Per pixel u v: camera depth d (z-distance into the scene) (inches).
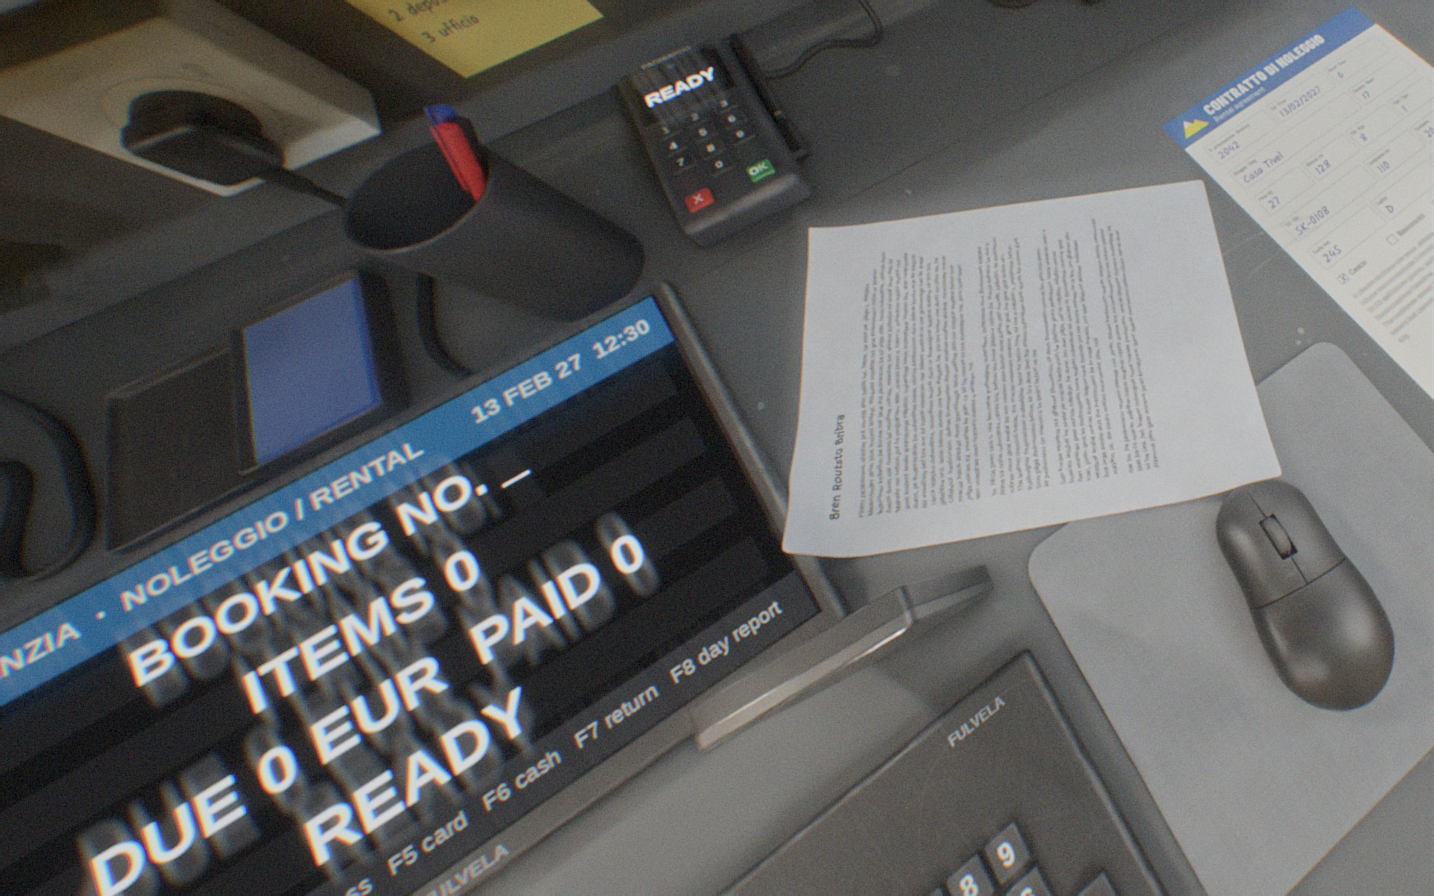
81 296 13.71
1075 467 12.62
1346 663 9.94
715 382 11.94
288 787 9.57
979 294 14.26
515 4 14.18
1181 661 11.10
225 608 10.12
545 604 10.58
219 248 14.50
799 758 10.63
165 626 9.98
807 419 13.07
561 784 9.93
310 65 12.65
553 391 11.55
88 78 10.39
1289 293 14.35
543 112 16.33
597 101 16.73
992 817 9.86
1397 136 16.20
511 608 10.52
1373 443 12.74
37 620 9.84
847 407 13.16
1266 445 12.42
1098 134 16.28
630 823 10.25
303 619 10.19
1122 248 14.78
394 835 9.55
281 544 10.45
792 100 16.75
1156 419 13.03
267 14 12.04
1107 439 12.86
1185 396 13.24
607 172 15.75
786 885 9.51
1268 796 10.29
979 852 9.61
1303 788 10.34
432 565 10.57
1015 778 10.07
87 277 13.52
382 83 13.89
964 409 13.13
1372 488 12.37
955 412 13.10
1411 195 15.42
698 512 11.22
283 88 11.90
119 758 9.46
